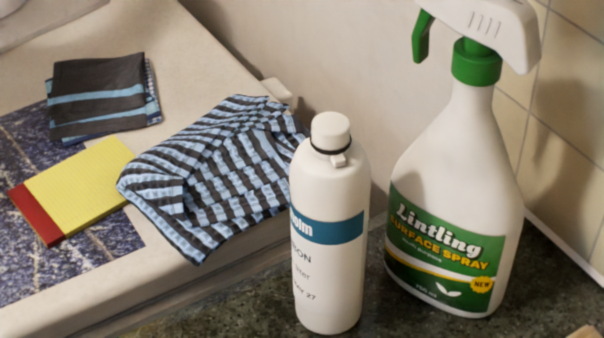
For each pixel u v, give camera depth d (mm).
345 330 584
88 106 893
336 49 891
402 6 742
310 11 912
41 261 729
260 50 1085
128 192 770
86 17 1077
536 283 615
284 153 812
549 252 640
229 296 621
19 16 1068
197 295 775
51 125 880
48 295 697
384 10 772
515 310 595
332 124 477
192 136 813
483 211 517
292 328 593
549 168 622
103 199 781
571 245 629
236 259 778
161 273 729
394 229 586
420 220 554
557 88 579
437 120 517
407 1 731
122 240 749
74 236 754
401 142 840
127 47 1011
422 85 763
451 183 523
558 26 552
